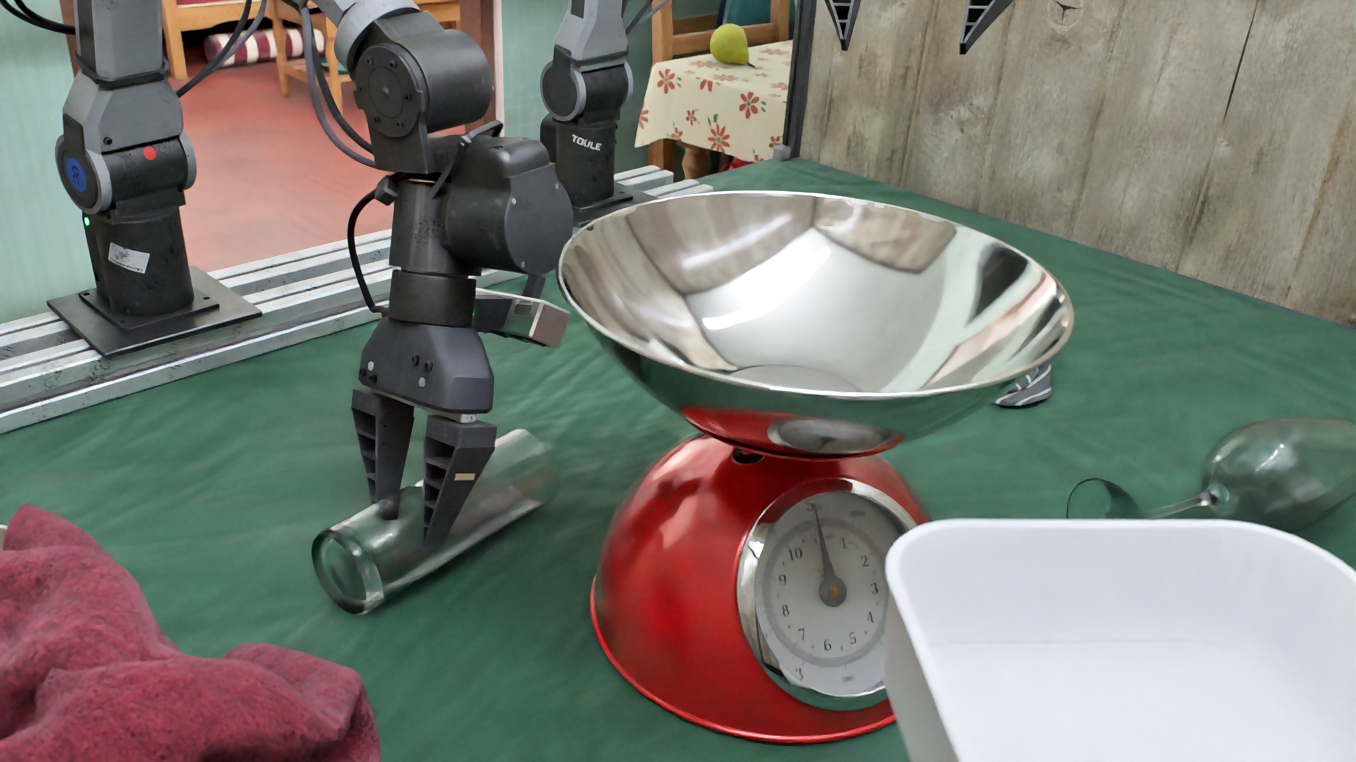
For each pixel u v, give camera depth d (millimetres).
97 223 854
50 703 435
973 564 394
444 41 624
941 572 394
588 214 1169
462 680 615
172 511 740
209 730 443
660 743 582
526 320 676
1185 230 1210
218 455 803
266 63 5001
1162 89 1182
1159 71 1178
